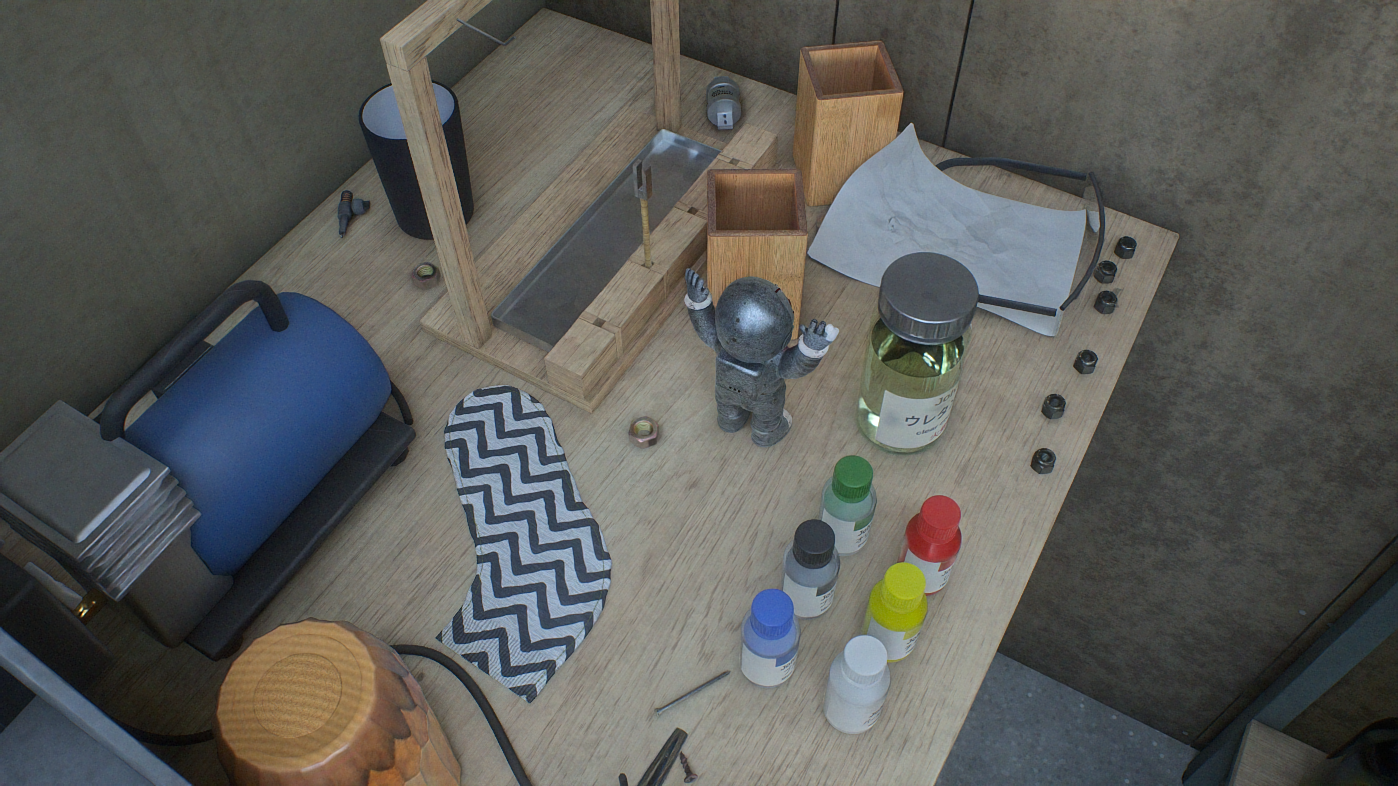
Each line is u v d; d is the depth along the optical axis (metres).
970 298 0.640
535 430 0.751
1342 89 0.724
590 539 0.699
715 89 0.933
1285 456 0.981
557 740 0.623
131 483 0.553
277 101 0.813
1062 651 1.411
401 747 0.500
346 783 0.478
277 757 0.469
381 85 0.908
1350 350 0.865
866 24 0.891
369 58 0.882
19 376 0.708
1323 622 1.110
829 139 0.829
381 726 0.485
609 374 0.767
